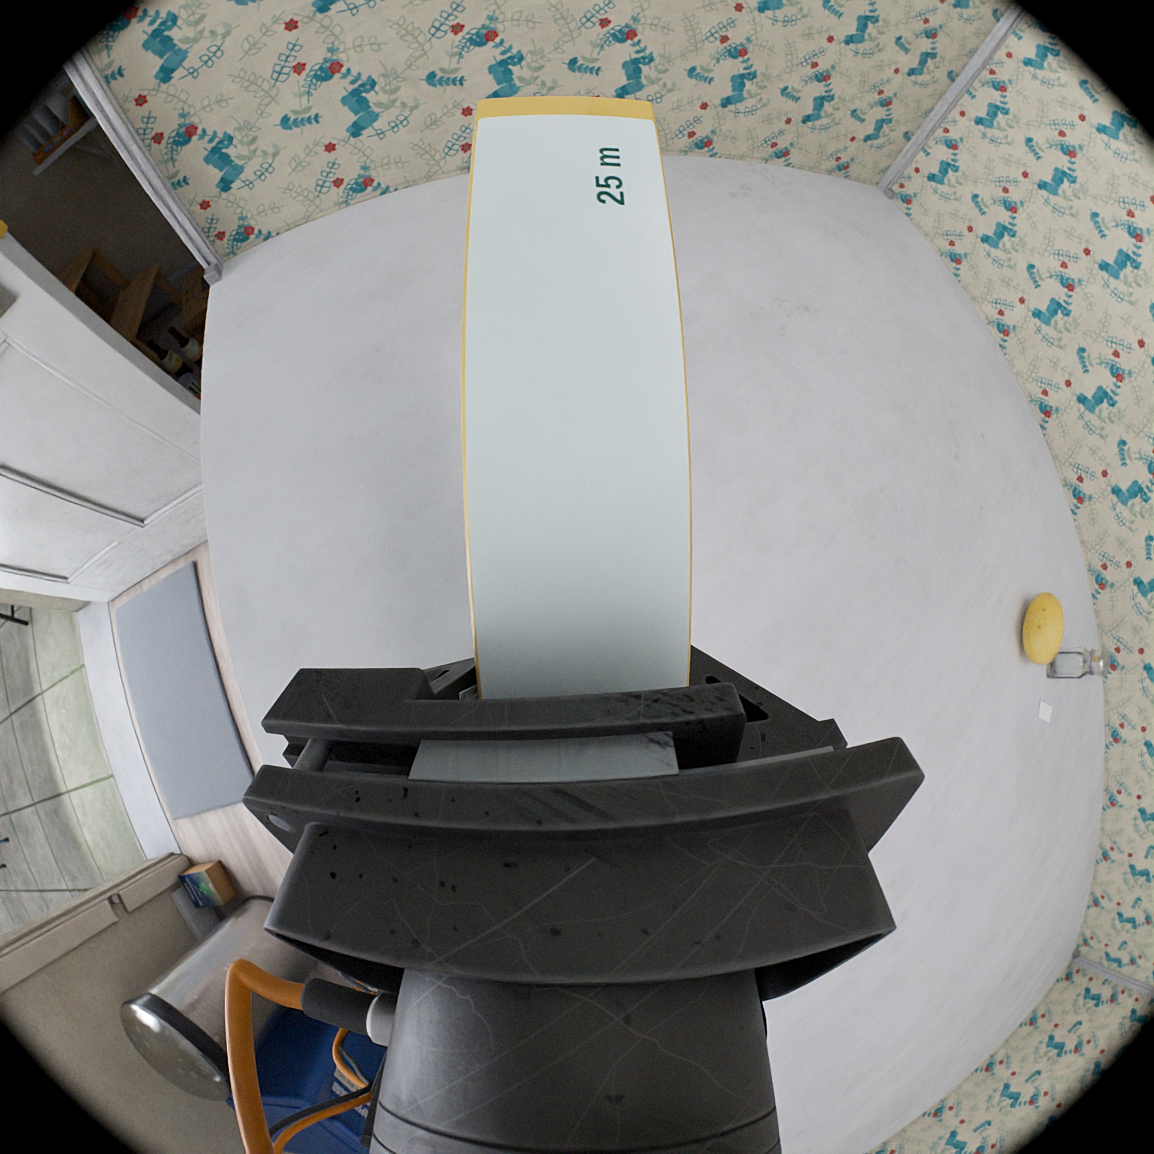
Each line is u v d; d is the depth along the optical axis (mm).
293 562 300
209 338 318
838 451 363
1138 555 299
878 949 293
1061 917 318
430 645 302
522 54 234
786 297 389
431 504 317
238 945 610
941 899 307
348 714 66
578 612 92
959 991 286
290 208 320
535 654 93
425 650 302
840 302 401
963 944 299
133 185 535
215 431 306
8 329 169
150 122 118
